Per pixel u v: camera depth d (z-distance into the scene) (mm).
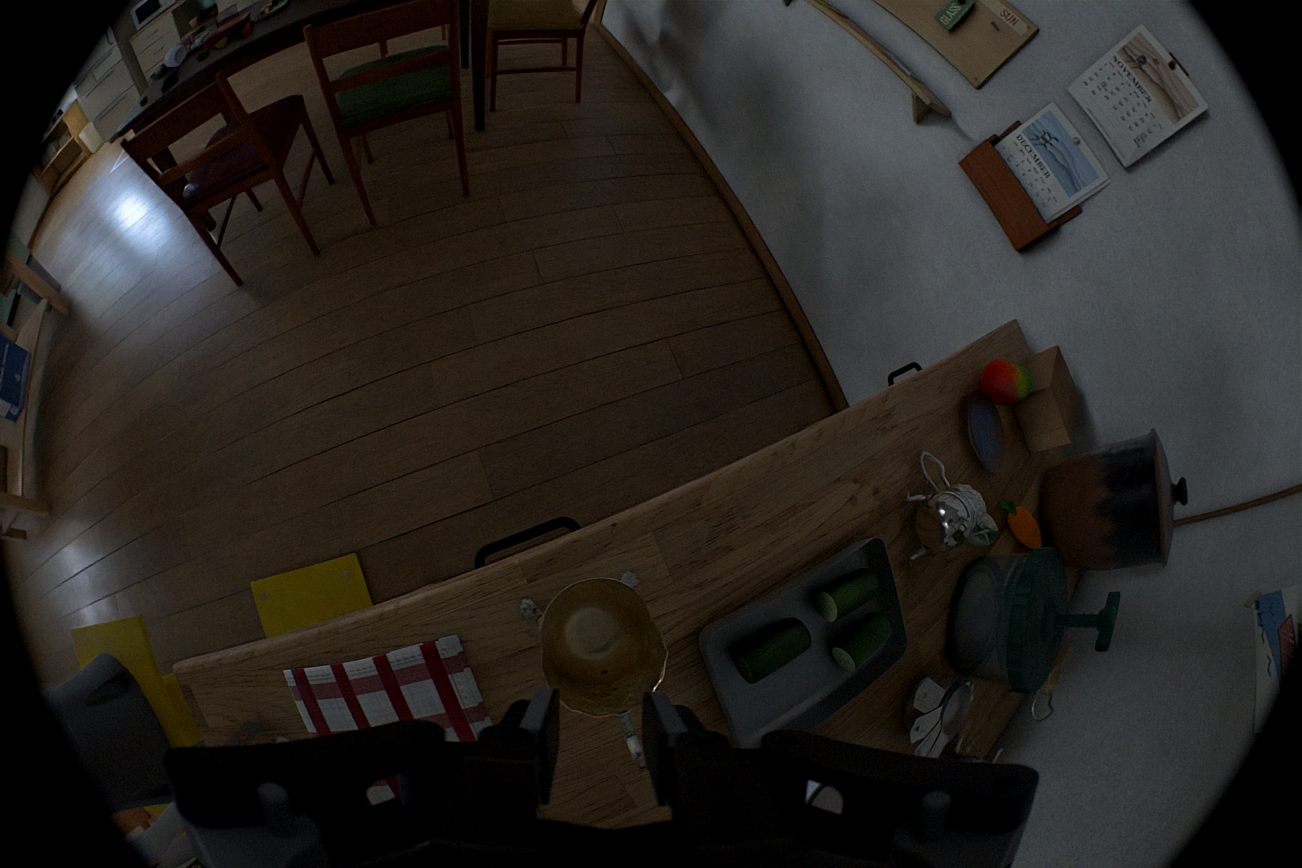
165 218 703
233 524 715
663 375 1260
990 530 320
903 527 366
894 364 1137
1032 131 455
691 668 269
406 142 1201
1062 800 157
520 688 231
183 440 681
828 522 338
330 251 1010
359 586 821
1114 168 321
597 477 1116
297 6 402
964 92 557
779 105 1095
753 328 1420
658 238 1405
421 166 1194
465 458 1017
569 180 1365
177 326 720
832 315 1311
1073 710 278
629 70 1724
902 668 324
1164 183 218
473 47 905
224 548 681
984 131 573
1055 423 448
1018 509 422
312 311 952
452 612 232
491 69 1145
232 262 855
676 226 1448
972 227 733
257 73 993
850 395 1360
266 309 890
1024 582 280
